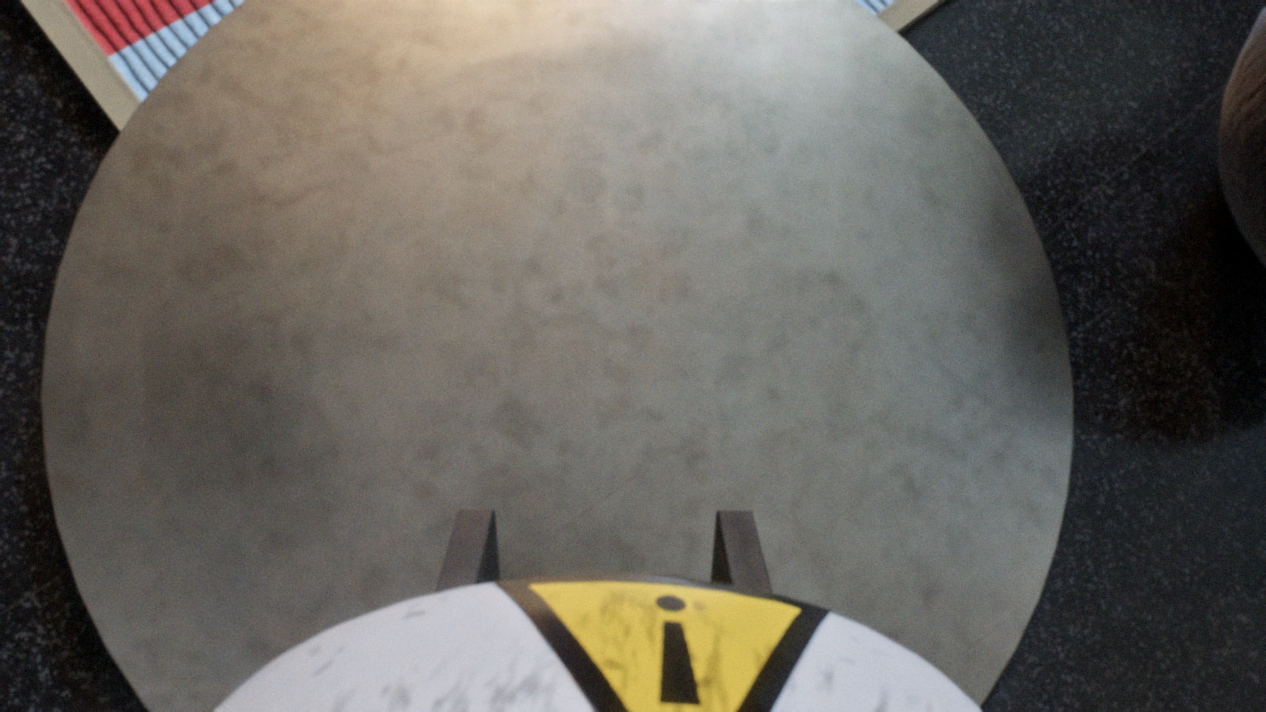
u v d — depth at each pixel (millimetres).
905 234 172
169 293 146
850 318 165
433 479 144
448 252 154
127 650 133
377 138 158
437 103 161
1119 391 178
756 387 158
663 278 160
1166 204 193
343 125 157
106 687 137
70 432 139
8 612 138
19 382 148
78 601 140
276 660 64
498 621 57
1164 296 186
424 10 167
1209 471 176
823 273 166
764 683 52
